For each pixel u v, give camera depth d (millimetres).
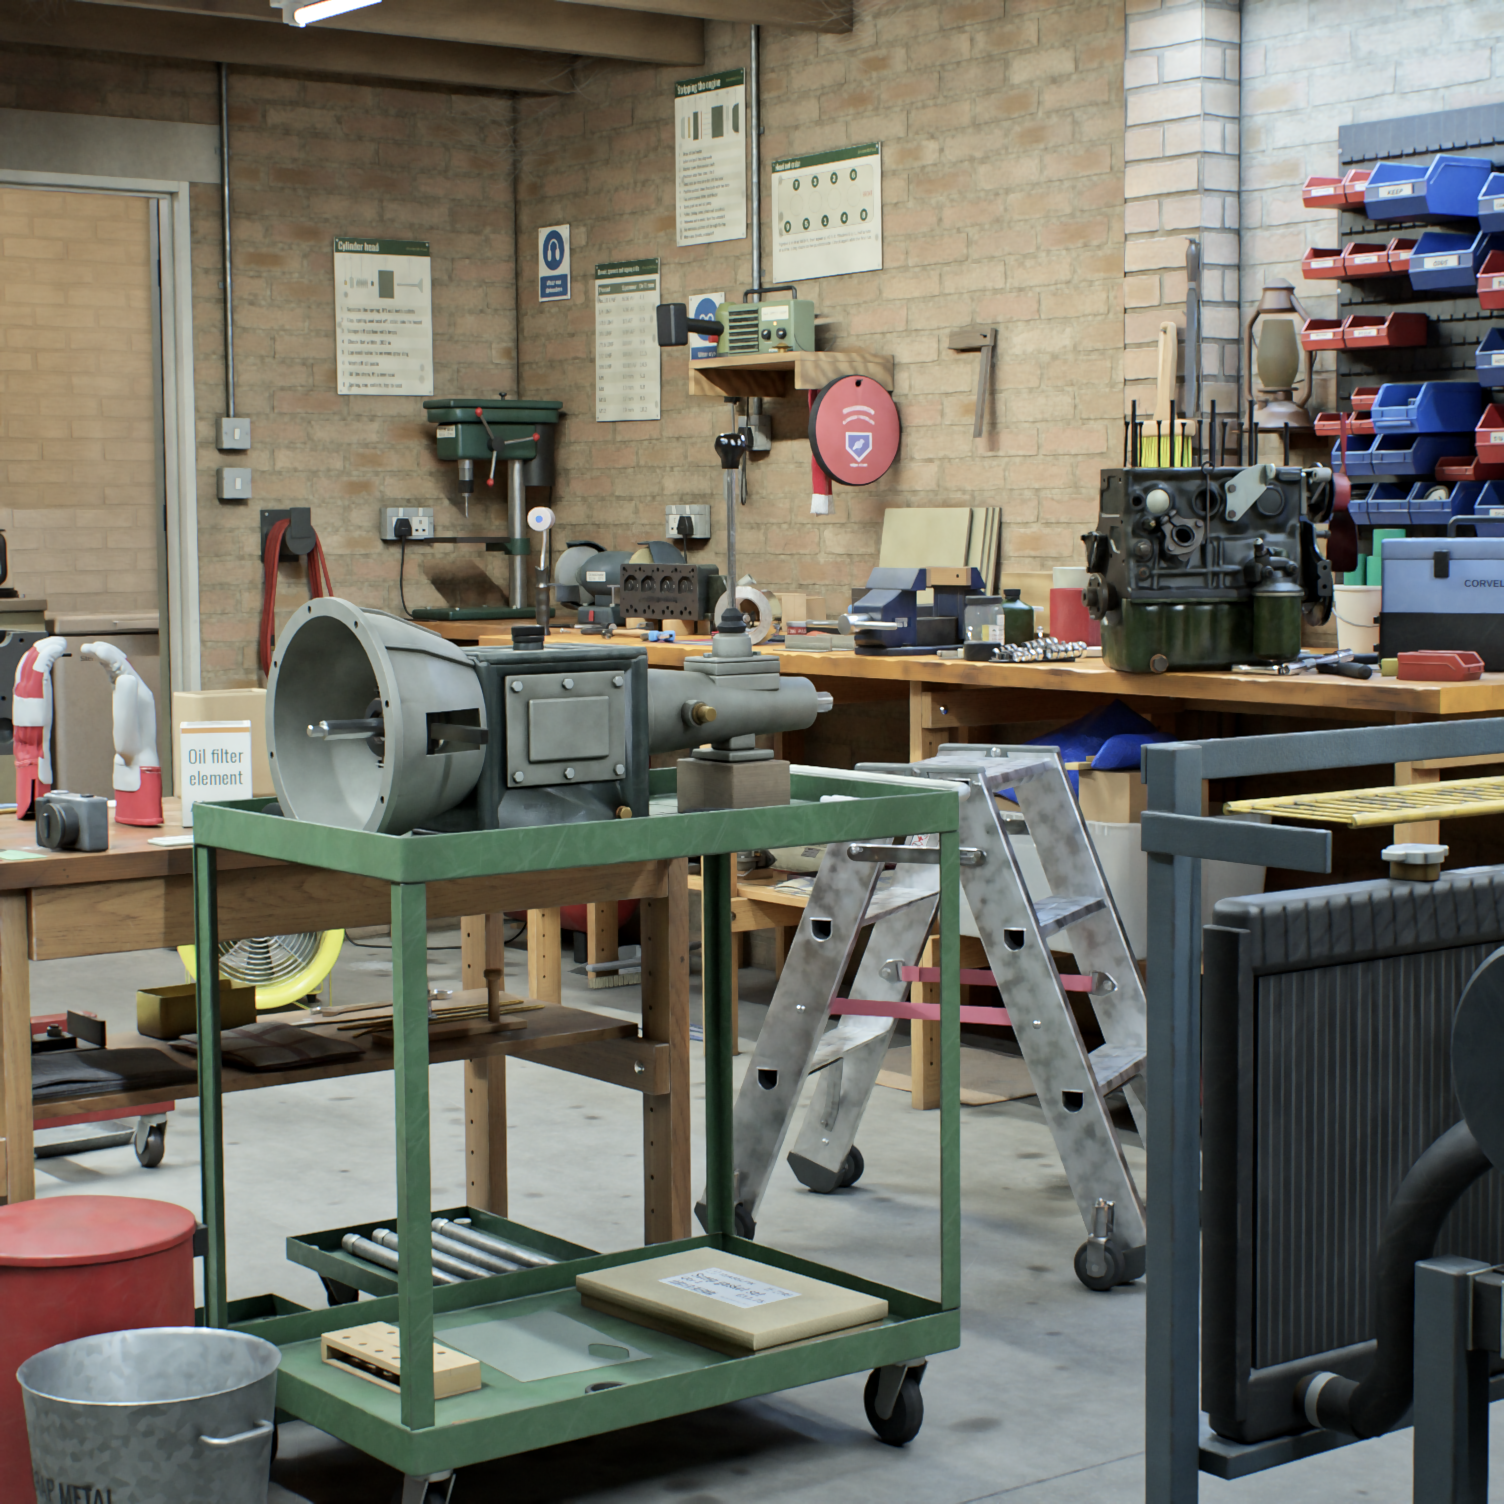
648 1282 3691
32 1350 3141
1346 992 2258
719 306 7234
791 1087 4509
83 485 9845
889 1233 4656
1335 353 5749
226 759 3723
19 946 3405
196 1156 5260
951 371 6672
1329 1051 2251
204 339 7558
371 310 7843
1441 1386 2090
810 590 7137
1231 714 6006
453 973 7346
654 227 7579
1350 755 2321
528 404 7821
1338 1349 2277
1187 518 4954
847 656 5633
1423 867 2307
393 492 7925
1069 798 4707
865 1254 4525
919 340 6755
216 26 7195
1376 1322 2143
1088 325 6304
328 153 7744
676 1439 3627
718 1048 3927
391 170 7863
